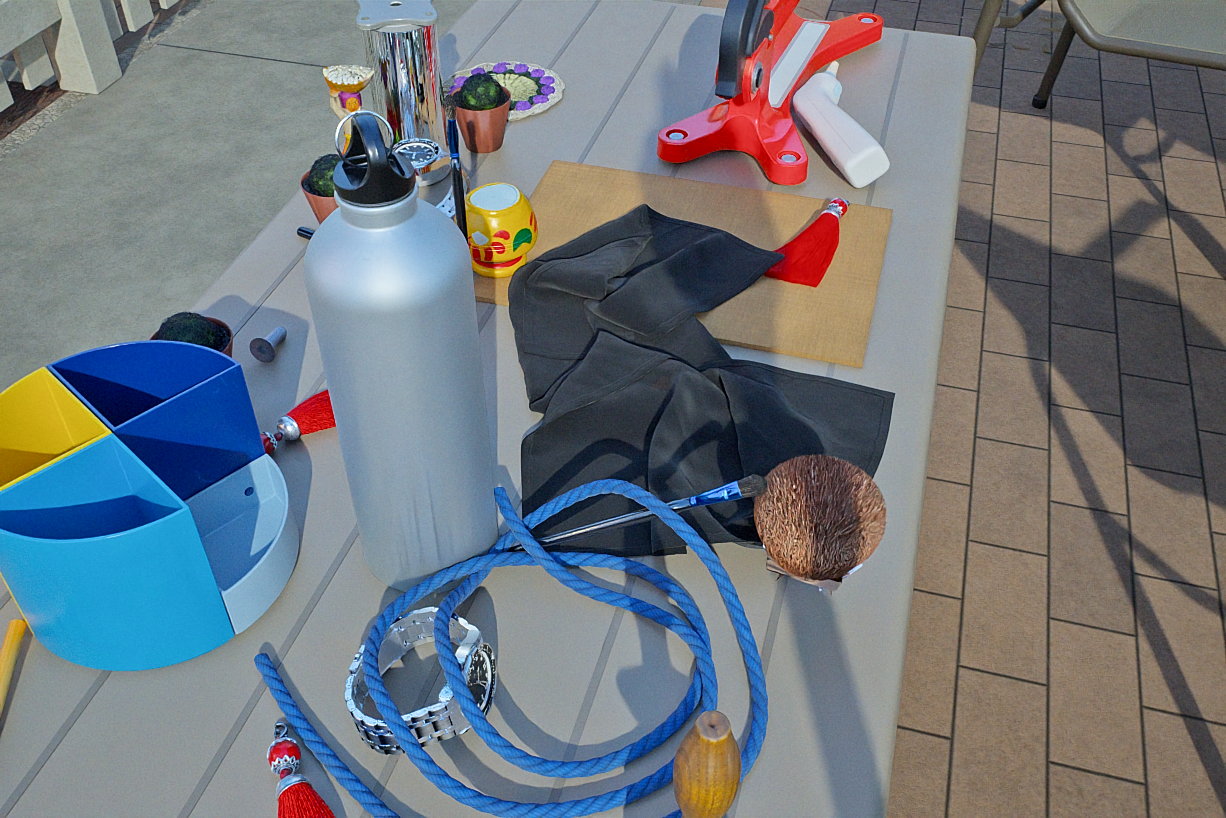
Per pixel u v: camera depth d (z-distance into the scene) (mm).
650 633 643
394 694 613
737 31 901
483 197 861
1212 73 2456
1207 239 1984
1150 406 1661
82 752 587
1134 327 1799
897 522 706
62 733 594
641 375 781
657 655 632
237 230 1996
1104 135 2254
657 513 623
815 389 796
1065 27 2216
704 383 769
